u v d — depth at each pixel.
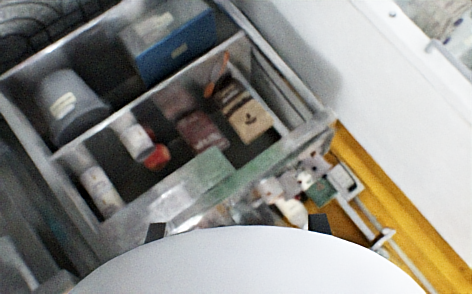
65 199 1.526
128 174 2.029
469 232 1.604
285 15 1.770
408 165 1.674
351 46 1.540
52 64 1.752
